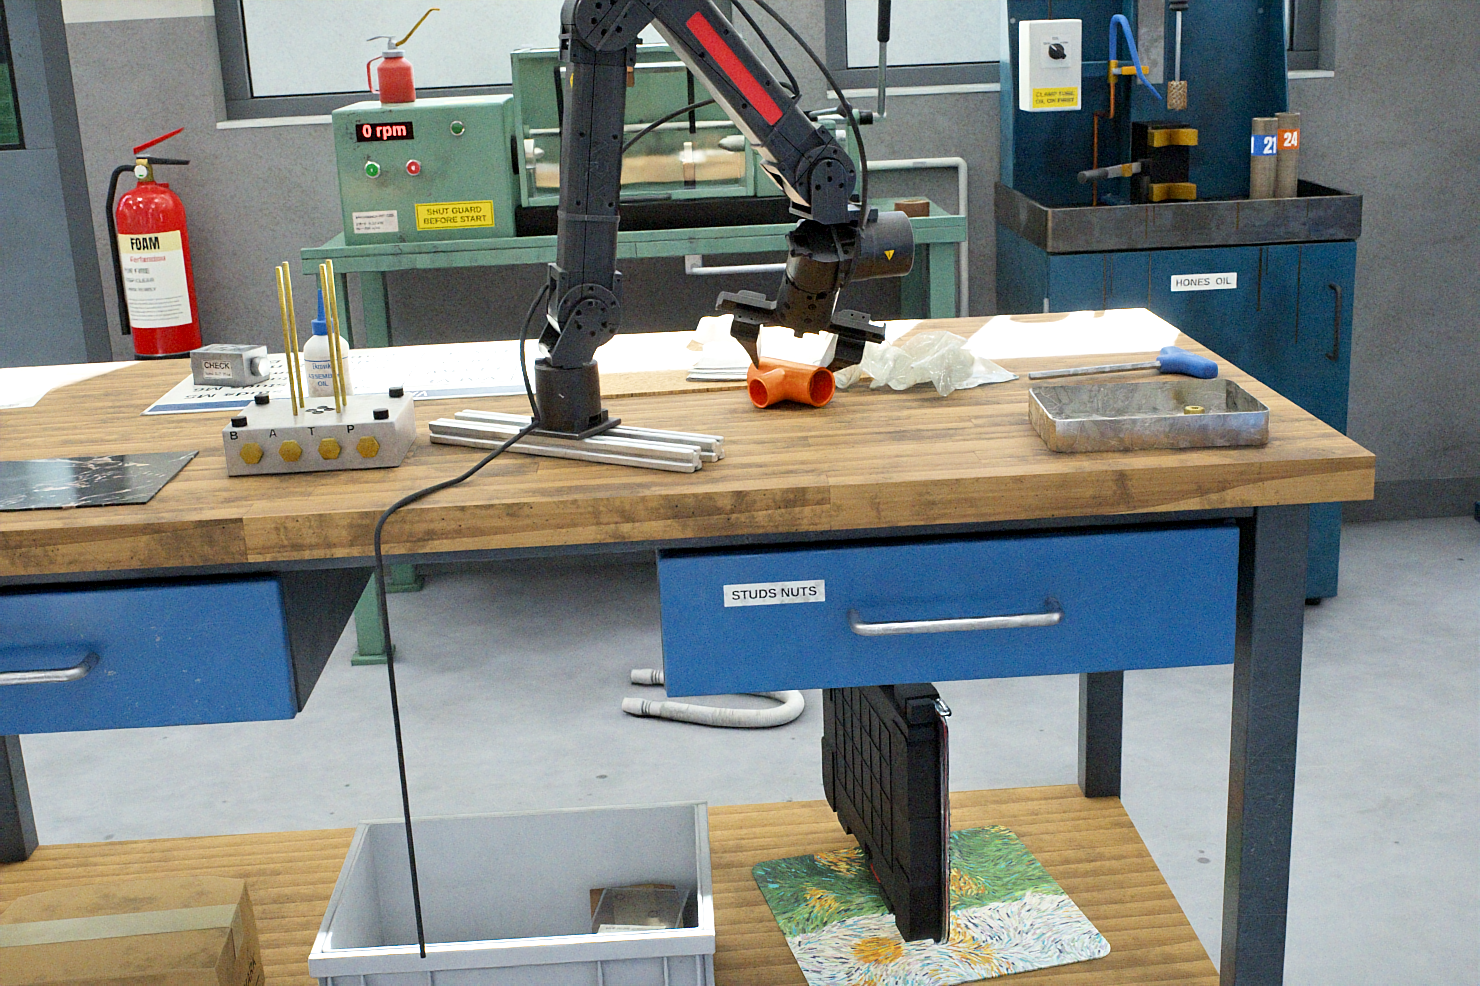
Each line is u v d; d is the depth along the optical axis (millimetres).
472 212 3299
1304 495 1480
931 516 1470
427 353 2098
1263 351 3369
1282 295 3339
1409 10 3761
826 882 2093
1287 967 2260
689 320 3884
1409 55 3789
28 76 3788
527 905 1965
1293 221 3293
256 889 2141
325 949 1669
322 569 1666
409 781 2936
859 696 1993
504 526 1455
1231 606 1539
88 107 3689
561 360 1548
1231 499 1478
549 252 3249
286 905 2099
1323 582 3515
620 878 1960
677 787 2869
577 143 1514
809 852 2173
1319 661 3271
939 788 1815
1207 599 1536
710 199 3409
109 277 3795
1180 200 3537
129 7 3634
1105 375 1823
